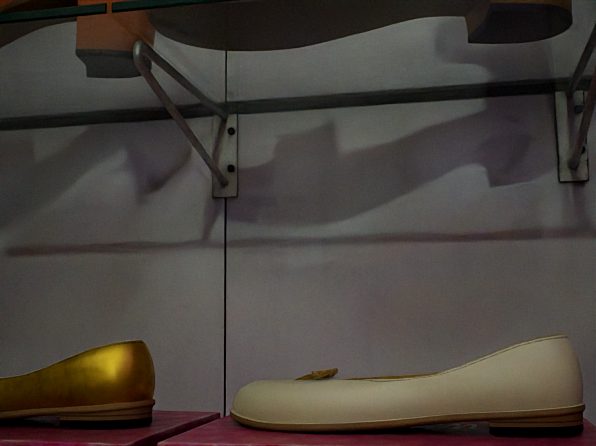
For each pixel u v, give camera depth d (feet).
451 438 1.349
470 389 1.383
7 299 2.243
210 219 2.143
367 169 2.068
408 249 2.017
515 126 2.000
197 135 2.184
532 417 1.349
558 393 1.354
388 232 2.034
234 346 2.081
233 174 2.136
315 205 2.085
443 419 1.386
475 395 1.379
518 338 1.930
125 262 2.180
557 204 1.953
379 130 2.075
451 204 2.009
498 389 1.369
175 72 1.773
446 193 2.015
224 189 2.136
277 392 1.481
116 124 2.243
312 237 2.075
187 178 2.174
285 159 2.120
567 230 1.939
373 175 2.062
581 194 1.943
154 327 2.136
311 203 2.088
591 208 1.934
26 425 1.583
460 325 1.964
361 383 1.440
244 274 2.102
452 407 1.387
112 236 2.199
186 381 2.097
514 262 1.956
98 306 2.180
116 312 2.166
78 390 1.522
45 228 2.247
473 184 2.003
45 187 2.264
